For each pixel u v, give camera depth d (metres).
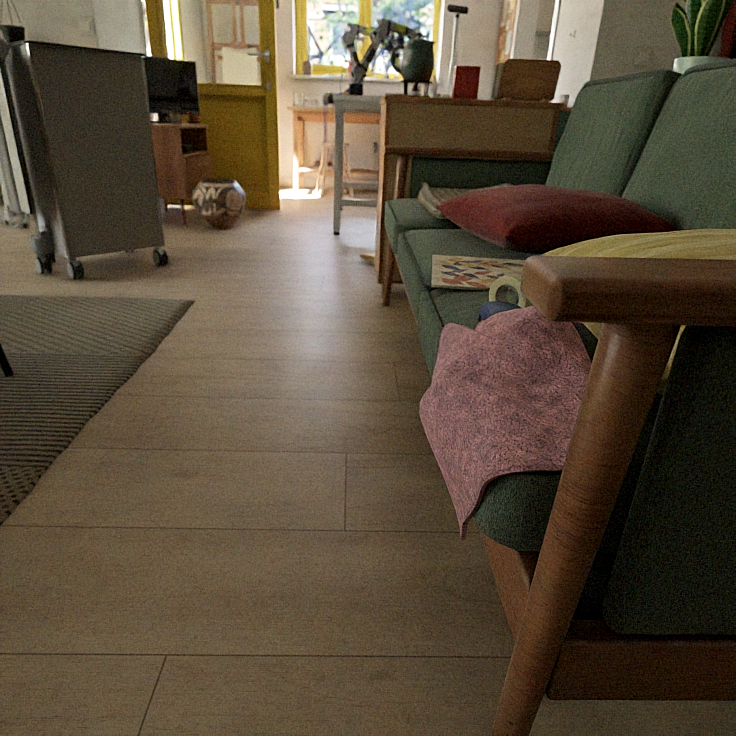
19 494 1.001
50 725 0.633
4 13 2.981
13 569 0.845
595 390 0.343
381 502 1.026
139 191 2.397
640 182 1.273
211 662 0.713
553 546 0.391
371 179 5.699
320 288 2.323
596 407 0.343
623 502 0.436
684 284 0.291
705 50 1.699
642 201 1.246
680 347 0.342
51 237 2.346
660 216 1.174
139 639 0.741
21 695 0.664
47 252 2.346
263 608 0.795
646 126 1.353
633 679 0.446
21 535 0.913
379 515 0.992
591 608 0.476
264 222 3.751
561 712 0.669
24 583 0.821
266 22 3.704
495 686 0.697
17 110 2.230
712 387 0.336
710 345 0.326
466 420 0.491
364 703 0.670
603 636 0.433
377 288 2.354
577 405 0.464
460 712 0.664
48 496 1.008
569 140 1.736
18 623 0.757
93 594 0.807
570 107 3.257
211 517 0.971
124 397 1.370
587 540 0.376
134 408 1.320
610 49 3.109
